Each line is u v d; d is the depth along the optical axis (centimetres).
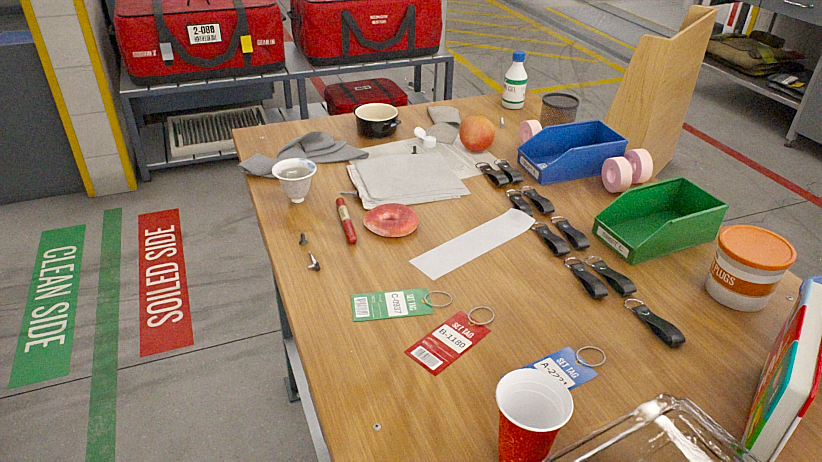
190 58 258.6
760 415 60.9
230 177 288.6
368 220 103.8
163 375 185.9
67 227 250.9
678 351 81.8
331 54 283.9
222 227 253.4
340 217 106.0
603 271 94.6
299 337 82.5
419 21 291.0
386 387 75.5
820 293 67.5
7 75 237.7
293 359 160.8
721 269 88.1
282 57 278.0
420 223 106.5
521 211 107.1
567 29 508.8
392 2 280.8
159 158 284.3
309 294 90.0
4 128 247.9
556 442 69.3
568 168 118.3
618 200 103.1
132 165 280.3
